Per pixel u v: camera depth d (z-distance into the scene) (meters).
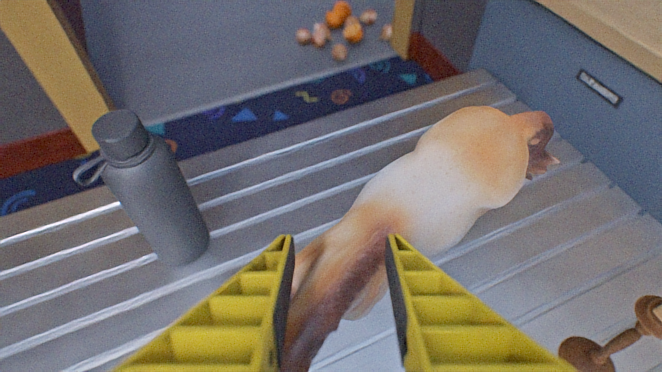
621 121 0.665
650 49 0.577
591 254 0.541
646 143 0.640
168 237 0.479
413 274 0.130
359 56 2.101
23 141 1.547
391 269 0.140
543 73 0.774
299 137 0.677
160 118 1.820
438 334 0.105
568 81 0.731
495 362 0.108
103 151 0.391
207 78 1.998
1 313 0.504
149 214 0.440
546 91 0.782
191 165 0.641
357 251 0.160
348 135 0.679
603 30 0.627
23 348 0.484
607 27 0.620
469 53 1.692
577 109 0.733
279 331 0.118
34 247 0.553
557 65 0.740
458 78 0.769
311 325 0.136
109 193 0.608
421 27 1.941
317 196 0.605
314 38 2.091
